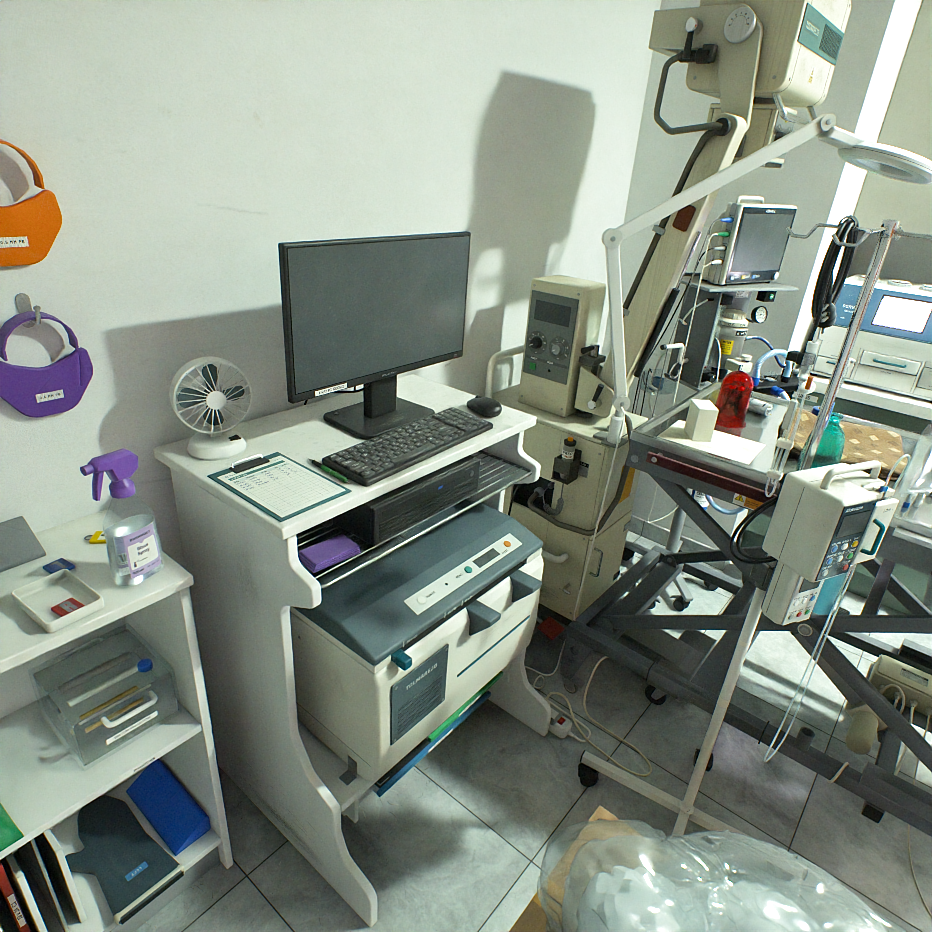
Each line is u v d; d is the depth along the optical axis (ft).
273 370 5.088
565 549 7.022
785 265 7.619
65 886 4.197
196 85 3.929
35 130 3.389
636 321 6.060
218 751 5.756
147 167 3.872
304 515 3.741
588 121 7.277
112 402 4.188
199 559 4.654
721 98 5.235
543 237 7.367
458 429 4.940
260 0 4.052
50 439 3.970
